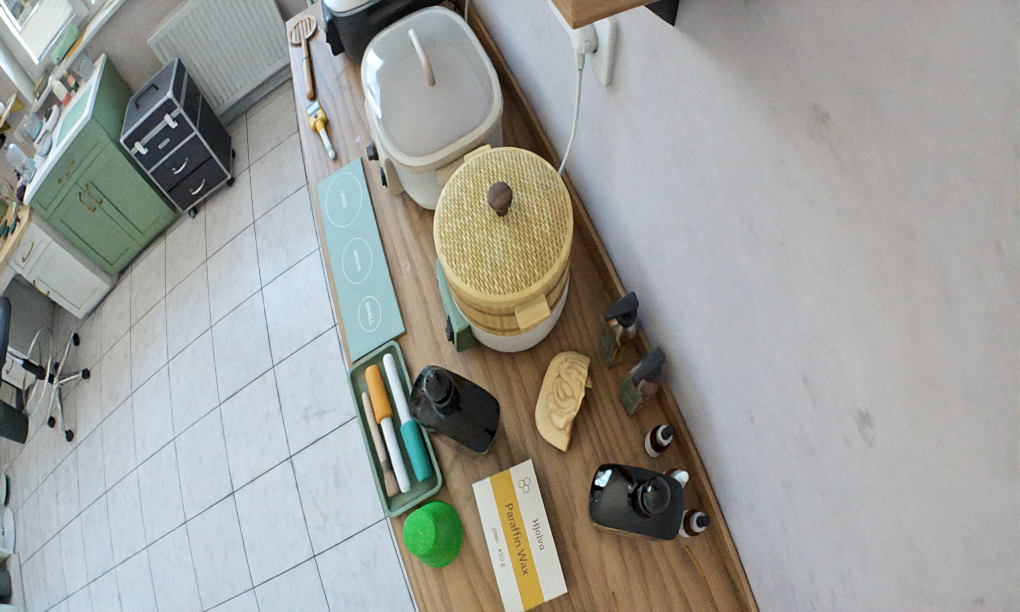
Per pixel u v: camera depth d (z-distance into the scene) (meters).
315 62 0.988
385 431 0.682
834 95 0.209
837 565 0.336
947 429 0.182
